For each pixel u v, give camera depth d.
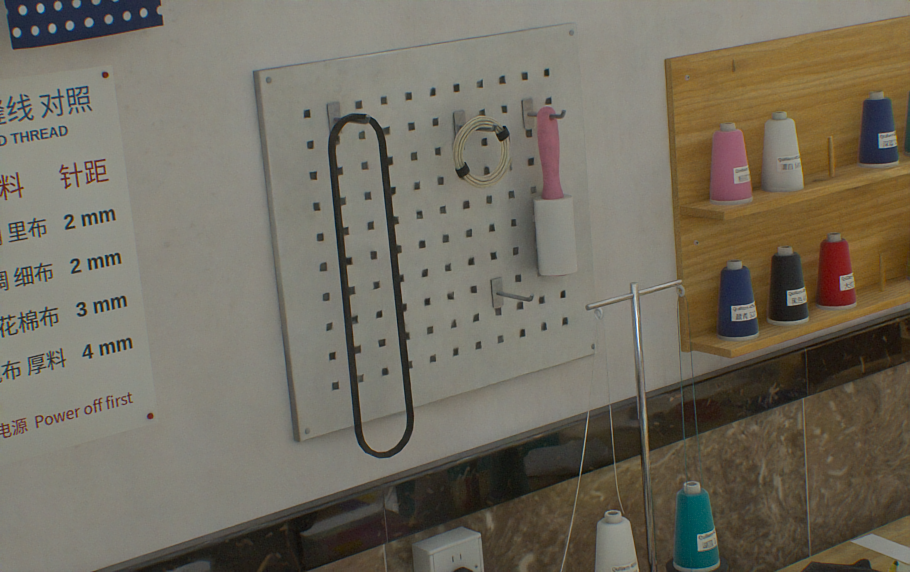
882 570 2.631
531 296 2.285
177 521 2.117
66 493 2.024
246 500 2.172
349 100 2.167
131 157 2.017
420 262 2.265
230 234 2.109
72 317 1.998
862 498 2.861
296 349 2.168
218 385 2.126
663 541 2.596
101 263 2.011
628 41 2.452
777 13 2.623
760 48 2.591
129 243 2.029
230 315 2.123
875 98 2.682
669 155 2.528
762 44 2.593
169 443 2.096
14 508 1.988
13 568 1.997
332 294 2.189
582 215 2.422
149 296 2.054
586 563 2.507
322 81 2.140
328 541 2.218
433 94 2.262
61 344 1.994
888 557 2.677
